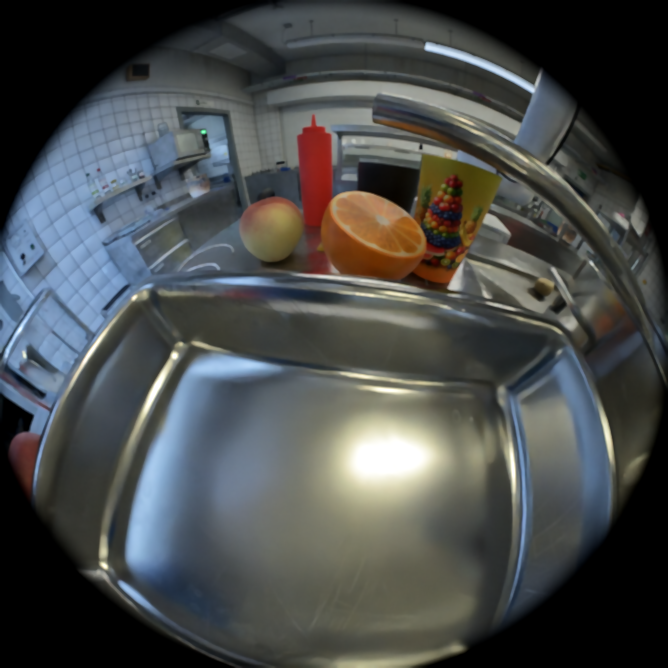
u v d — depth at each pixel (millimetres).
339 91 1465
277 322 102
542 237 878
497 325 75
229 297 95
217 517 65
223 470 83
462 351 92
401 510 70
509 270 249
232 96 1308
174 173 1285
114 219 874
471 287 190
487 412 98
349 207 134
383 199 154
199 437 94
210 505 69
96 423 60
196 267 228
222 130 3036
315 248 241
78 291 722
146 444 85
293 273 89
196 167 3889
